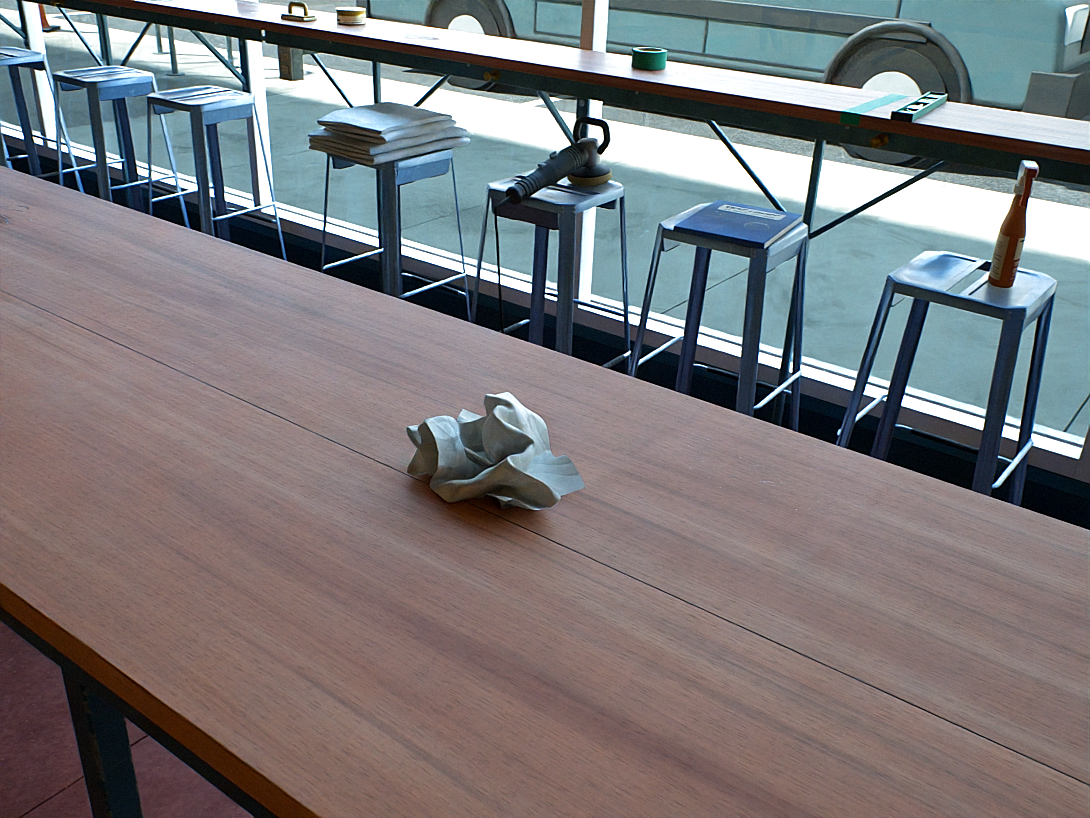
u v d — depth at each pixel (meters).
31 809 1.919
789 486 0.942
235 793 0.670
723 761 0.644
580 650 0.732
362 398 1.069
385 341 1.201
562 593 0.790
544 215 2.893
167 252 1.449
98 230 1.525
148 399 1.051
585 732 0.662
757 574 0.820
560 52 3.218
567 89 3.034
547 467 0.928
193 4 3.992
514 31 8.057
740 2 6.885
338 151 3.223
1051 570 0.838
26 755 2.033
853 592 0.803
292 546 0.832
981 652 0.745
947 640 0.756
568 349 2.995
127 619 0.745
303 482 0.919
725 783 0.628
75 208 1.617
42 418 1.008
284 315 1.260
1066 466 2.857
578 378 1.130
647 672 0.714
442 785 0.619
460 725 0.664
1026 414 2.627
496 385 1.107
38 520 0.853
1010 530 0.889
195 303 1.285
